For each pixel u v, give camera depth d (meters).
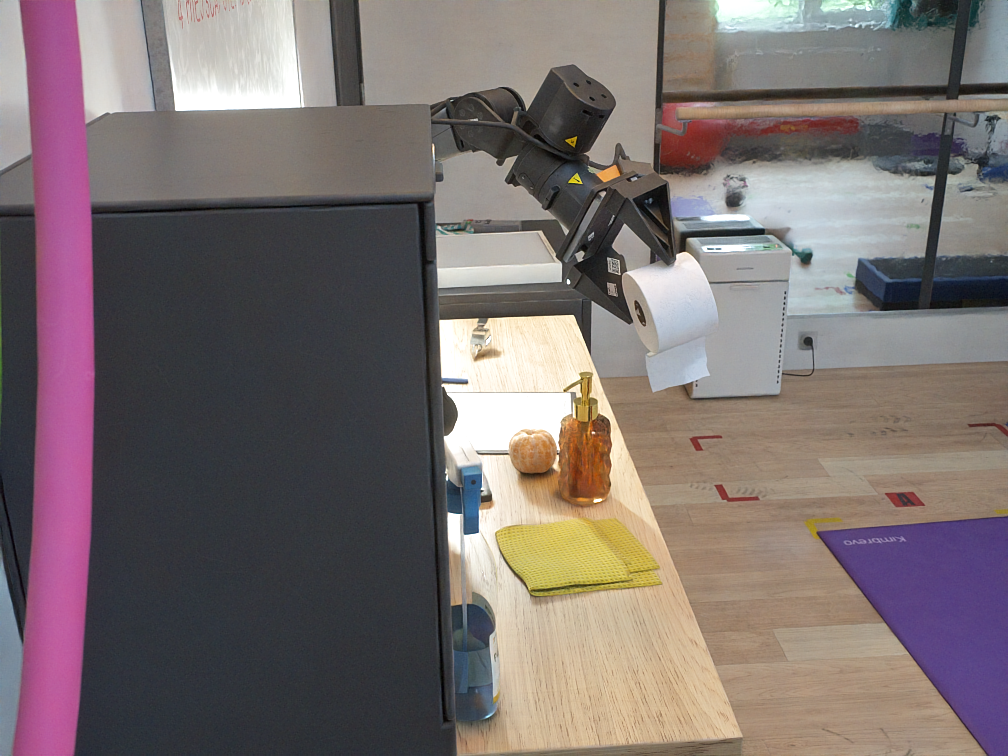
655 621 1.174
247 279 0.506
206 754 0.606
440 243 2.348
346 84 3.024
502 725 1.023
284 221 0.497
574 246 1.130
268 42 1.460
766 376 3.949
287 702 0.596
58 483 0.338
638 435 3.711
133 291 0.504
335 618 0.578
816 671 2.511
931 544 3.010
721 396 3.985
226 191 0.505
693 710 1.038
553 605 1.205
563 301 2.140
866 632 2.647
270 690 0.593
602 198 1.082
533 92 3.786
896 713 2.371
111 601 0.565
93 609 0.566
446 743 0.615
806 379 4.150
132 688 0.586
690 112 3.620
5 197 0.501
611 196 1.068
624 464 1.523
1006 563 2.913
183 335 0.514
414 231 0.503
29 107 0.348
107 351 0.514
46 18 0.343
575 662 1.110
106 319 0.508
